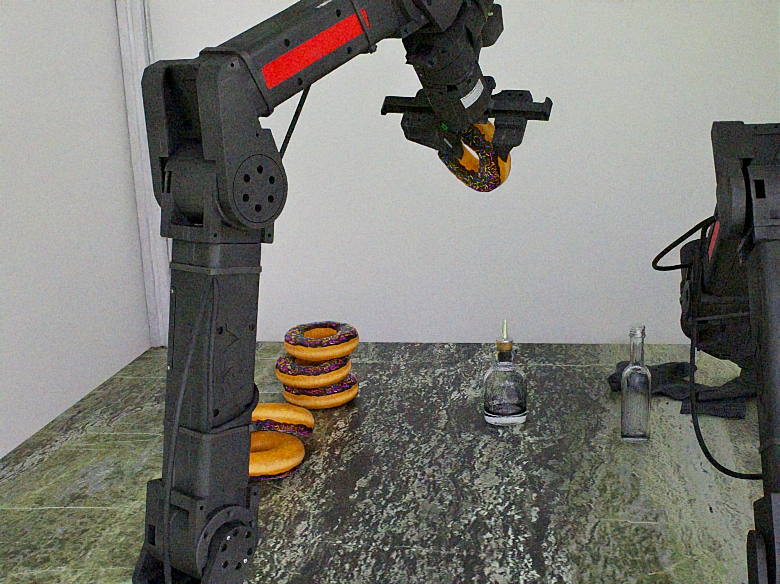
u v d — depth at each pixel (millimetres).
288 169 1589
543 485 1078
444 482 1095
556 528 981
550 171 1525
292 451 1122
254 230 718
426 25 845
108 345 1504
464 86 904
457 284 1591
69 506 1075
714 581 873
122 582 913
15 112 1247
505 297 1584
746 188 752
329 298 1631
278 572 919
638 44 1460
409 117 985
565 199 1531
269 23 742
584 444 1183
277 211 707
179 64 687
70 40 1388
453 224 1569
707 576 882
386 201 1577
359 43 775
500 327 1597
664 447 1165
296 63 727
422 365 1506
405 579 898
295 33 722
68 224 1382
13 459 1210
